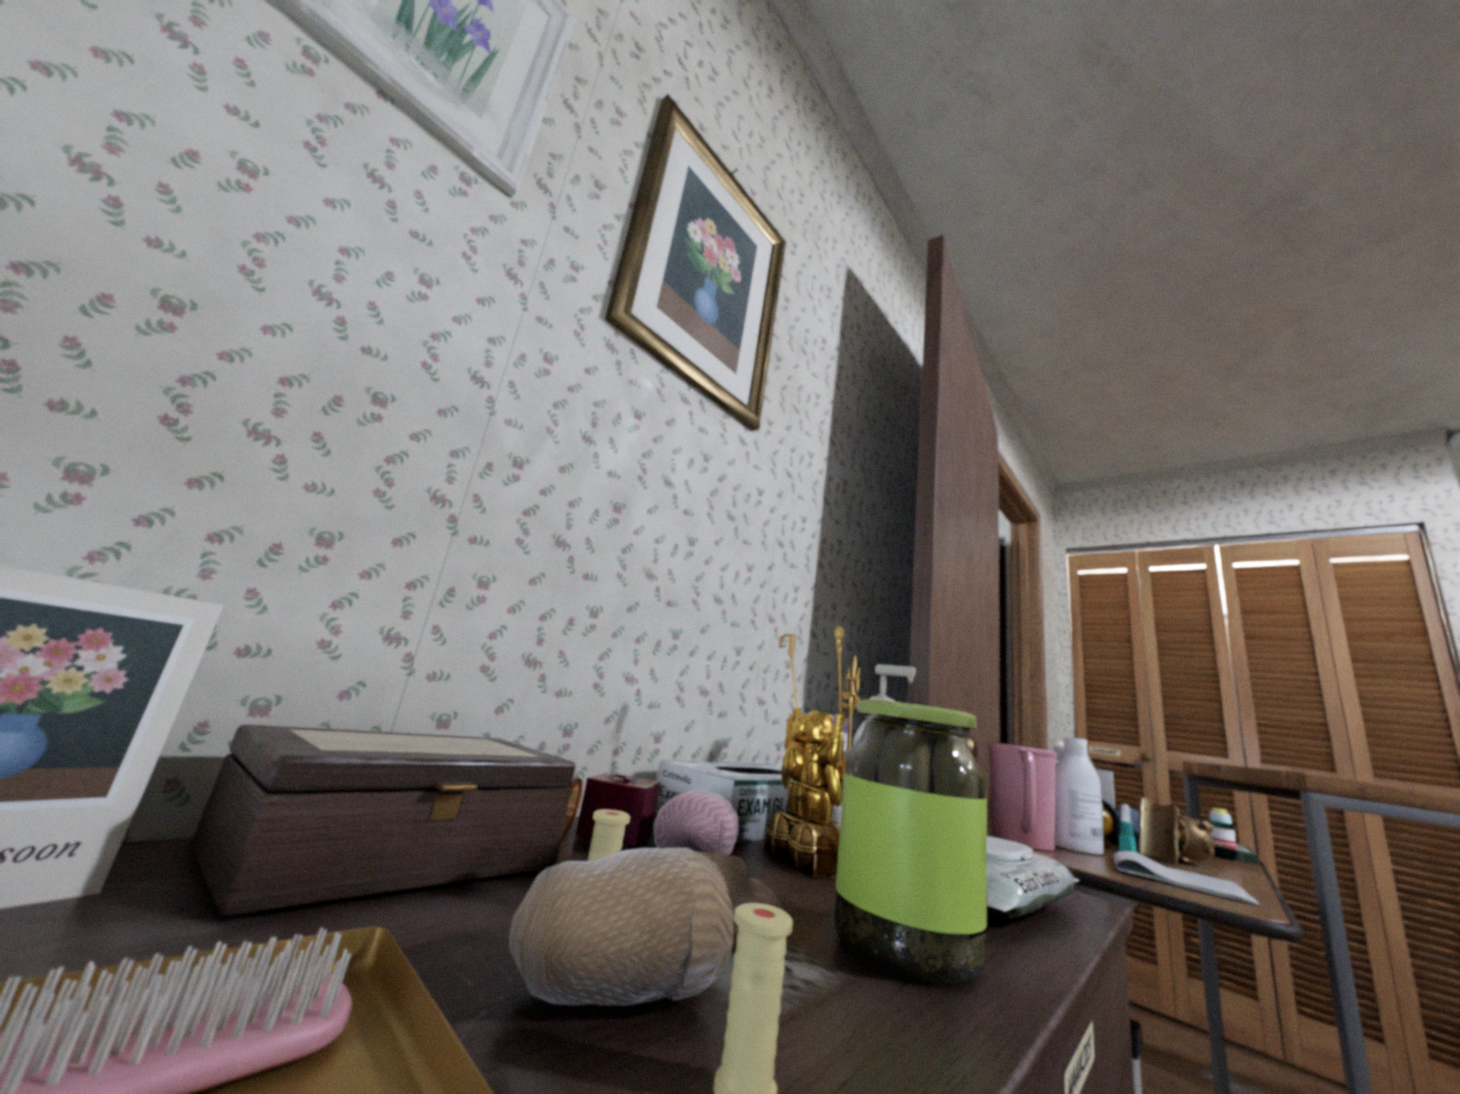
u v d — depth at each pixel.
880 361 1.350
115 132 0.377
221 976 0.183
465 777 0.361
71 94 0.363
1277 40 1.065
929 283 1.152
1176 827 0.884
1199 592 2.448
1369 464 2.194
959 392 1.254
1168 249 1.524
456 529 0.530
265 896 0.278
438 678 0.505
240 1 0.437
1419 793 0.986
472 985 0.248
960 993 0.313
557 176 0.658
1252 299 1.641
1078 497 2.876
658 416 0.751
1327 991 1.879
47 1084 0.146
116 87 0.380
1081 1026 0.368
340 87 0.487
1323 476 2.273
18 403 0.335
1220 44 1.084
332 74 0.483
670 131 0.805
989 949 0.387
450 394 0.537
